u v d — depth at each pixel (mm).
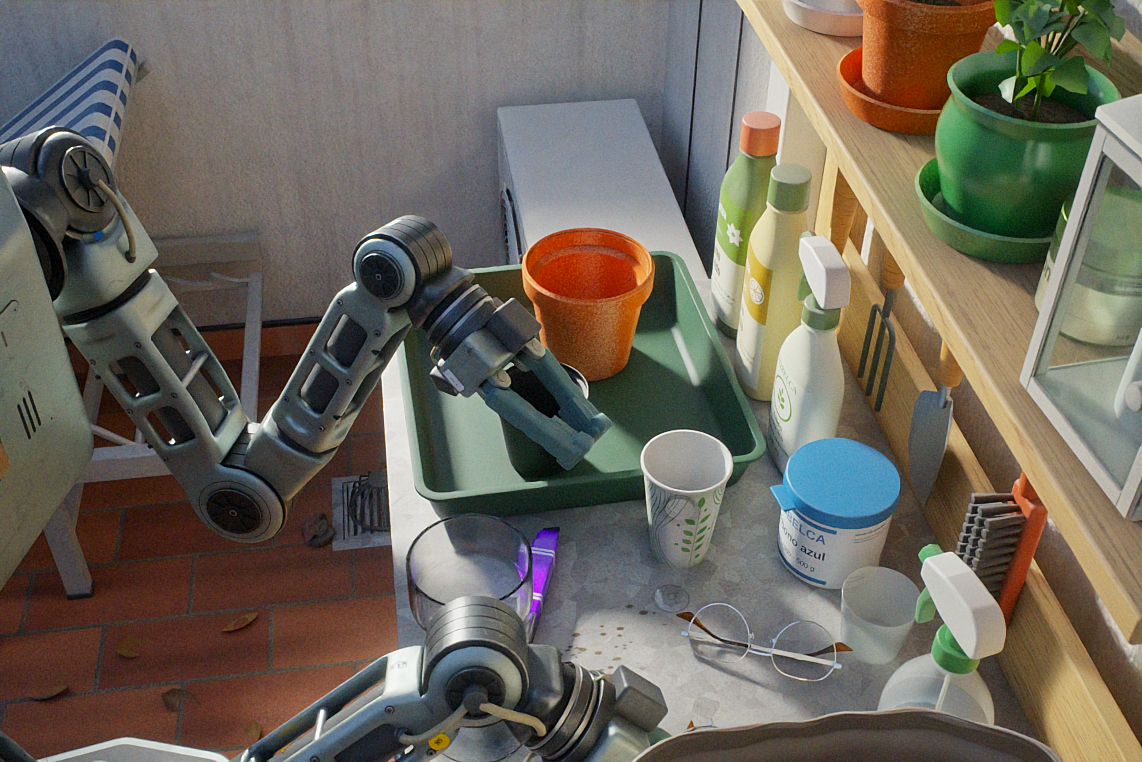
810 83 1012
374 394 2630
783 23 1097
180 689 2045
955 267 818
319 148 2438
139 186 2430
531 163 2202
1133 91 838
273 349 2711
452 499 1139
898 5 890
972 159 787
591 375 1335
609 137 2275
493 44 2357
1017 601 1029
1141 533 640
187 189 2450
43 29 2208
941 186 839
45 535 2099
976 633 858
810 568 1124
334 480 2429
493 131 2473
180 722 2014
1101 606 1024
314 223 2543
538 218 2069
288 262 2592
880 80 946
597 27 2368
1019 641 1031
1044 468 677
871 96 964
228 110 2359
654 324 1421
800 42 1069
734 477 1210
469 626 801
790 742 689
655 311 1440
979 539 989
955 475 1127
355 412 1178
